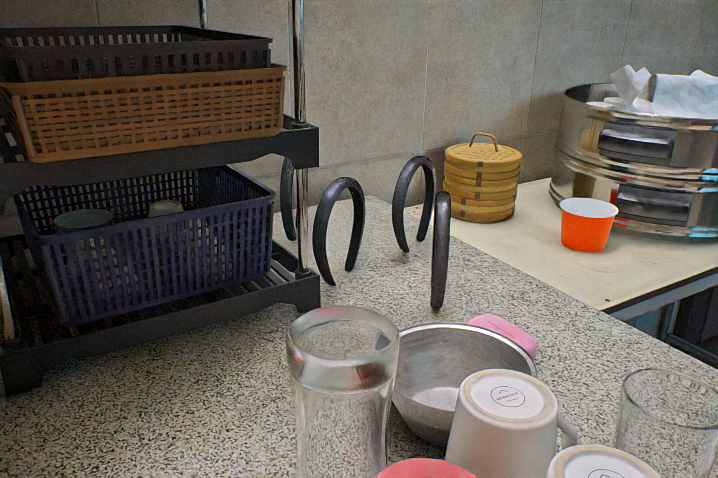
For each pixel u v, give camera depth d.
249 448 0.574
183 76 0.590
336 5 1.080
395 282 0.892
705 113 1.178
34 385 0.642
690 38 1.649
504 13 1.285
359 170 1.223
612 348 0.740
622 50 1.523
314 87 1.110
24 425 0.600
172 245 0.704
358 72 1.148
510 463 0.391
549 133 1.482
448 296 0.855
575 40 1.423
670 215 1.104
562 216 1.118
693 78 1.165
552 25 1.369
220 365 0.695
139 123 0.589
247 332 0.760
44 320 0.692
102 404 0.630
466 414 0.402
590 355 0.725
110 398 0.639
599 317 0.808
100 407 0.625
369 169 1.235
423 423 0.554
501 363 0.637
